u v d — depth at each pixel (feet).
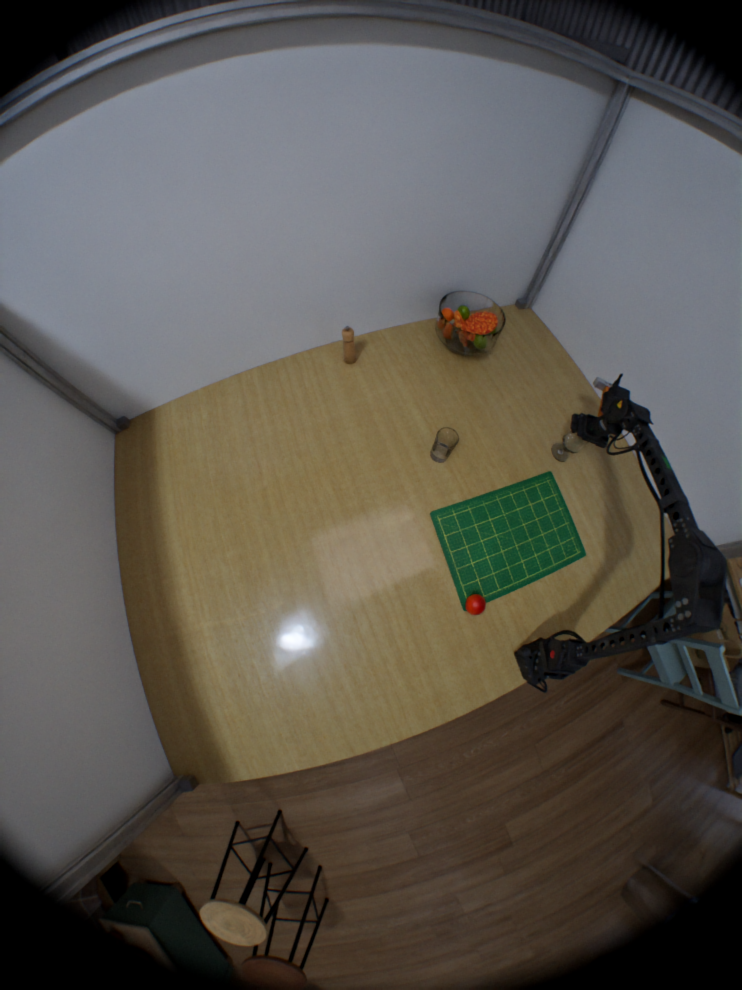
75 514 2.146
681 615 0.965
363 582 2.578
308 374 3.349
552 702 4.407
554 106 1.348
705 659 2.858
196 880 2.765
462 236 2.613
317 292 2.774
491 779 3.912
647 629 1.207
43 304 1.506
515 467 2.967
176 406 3.218
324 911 2.533
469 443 3.055
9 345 1.478
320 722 2.136
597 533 2.717
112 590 2.321
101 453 2.760
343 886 3.005
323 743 2.065
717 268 1.376
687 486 2.401
